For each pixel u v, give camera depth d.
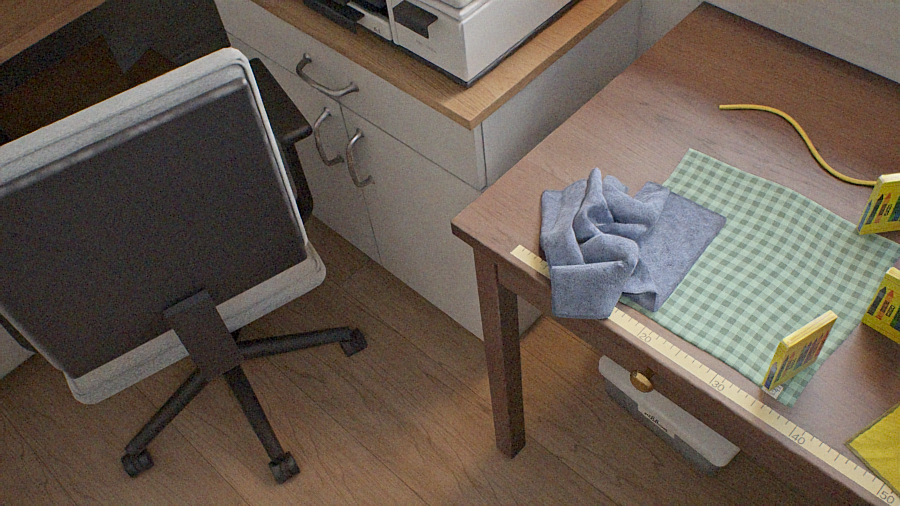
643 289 1.046
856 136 1.181
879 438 0.919
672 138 1.214
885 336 0.993
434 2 1.228
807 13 1.272
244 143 1.120
